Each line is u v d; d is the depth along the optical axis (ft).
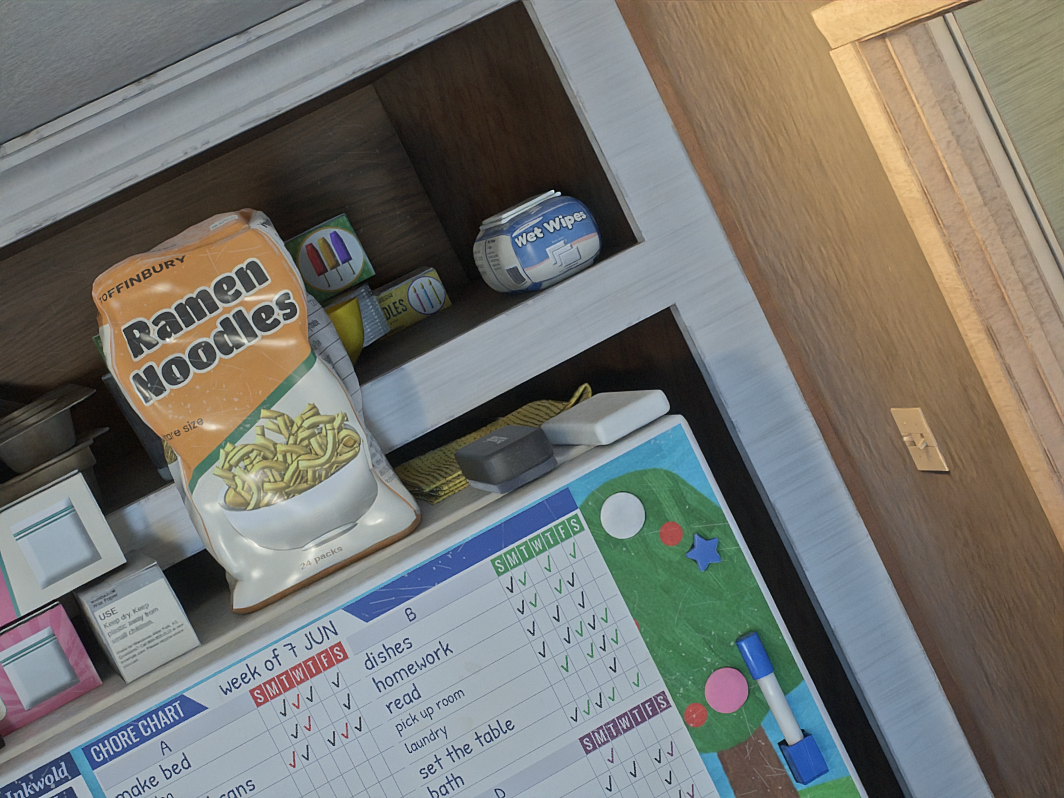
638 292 6.713
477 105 7.613
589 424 5.832
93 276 8.335
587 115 6.682
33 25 4.158
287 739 5.543
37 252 8.287
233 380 5.845
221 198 8.452
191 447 5.848
